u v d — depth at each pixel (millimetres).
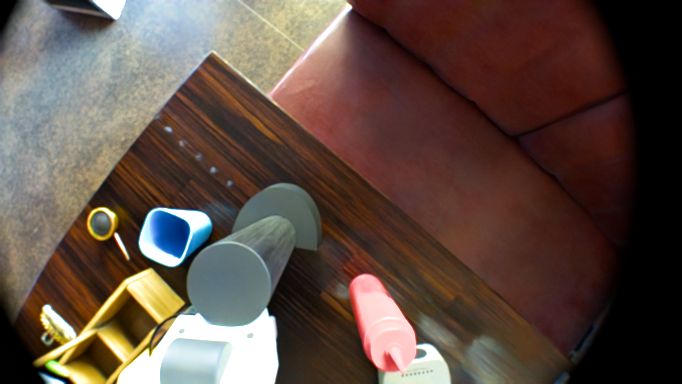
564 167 632
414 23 640
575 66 438
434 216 729
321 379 426
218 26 1276
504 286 708
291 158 452
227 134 460
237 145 458
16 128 1299
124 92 1277
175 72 1270
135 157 465
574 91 475
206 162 458
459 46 605
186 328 181
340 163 448
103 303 451
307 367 429
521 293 705
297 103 767
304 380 428
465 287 426
